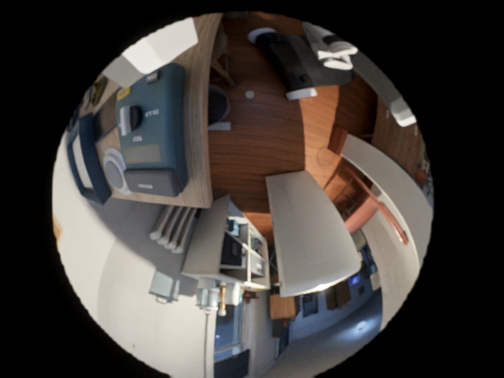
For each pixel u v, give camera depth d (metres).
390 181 0.235
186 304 0.593
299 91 0.402
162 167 0.112
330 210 0.543
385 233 0.510
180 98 0.080
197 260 0.729
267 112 0.652
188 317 0.523
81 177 0.120
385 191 0.275
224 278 0.617
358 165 0.473
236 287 0.719
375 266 3.115
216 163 0.935
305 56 0.214
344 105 0.475
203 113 0.110
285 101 0.581
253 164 0.932
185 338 0.348
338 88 0.386
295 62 0.263
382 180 0.293
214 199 1.195
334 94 0.441
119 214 0.444
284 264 0.427
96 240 0.230
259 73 0.450
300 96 0.424
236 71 0.444
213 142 0.814
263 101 0.599
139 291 0.365
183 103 0.093
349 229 0.771
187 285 0.709
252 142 0.811
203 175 0.161
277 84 0.499
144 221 0.635
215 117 0.681
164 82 0.051
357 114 0.478
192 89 0.083
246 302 1.204
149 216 0.688
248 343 0.745
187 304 0.600
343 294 2.356
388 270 0.303
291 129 0.719
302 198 0.670
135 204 0.600
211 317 0.666
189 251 0.842
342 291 2.475
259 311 1.306
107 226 0.334
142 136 0.084
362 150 0.415
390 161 0.214
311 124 0.667
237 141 0.809
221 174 1.002
